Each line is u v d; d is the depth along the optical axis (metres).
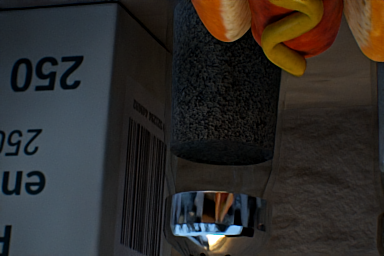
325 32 0.268
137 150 0.388
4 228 0.367
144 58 0.397
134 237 0.382
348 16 0.273
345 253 0.460
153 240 0.399
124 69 0.380
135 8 0.383
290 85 0.453
